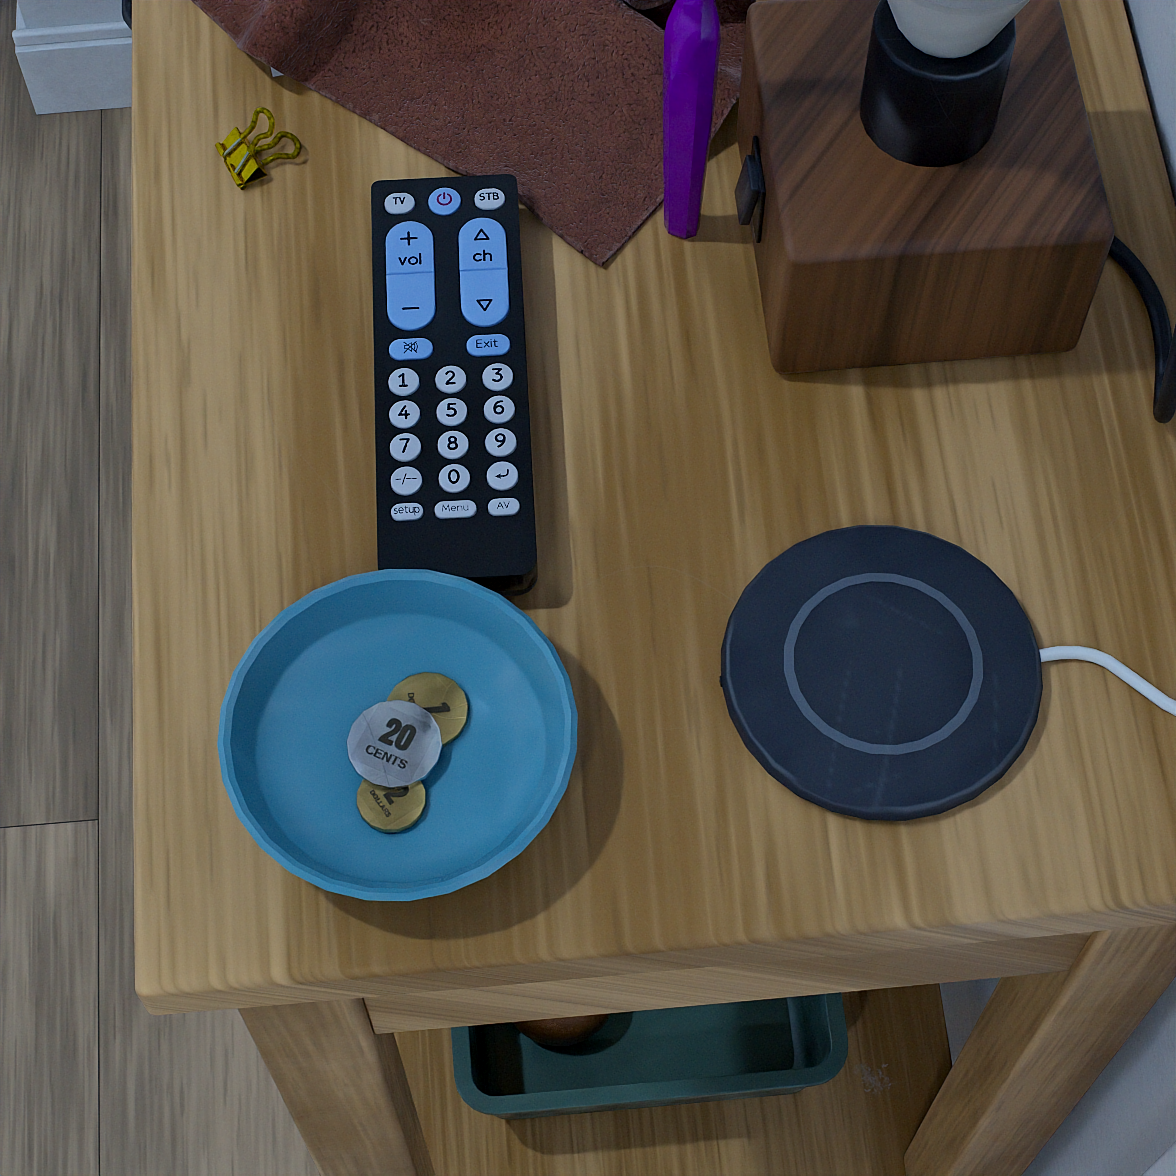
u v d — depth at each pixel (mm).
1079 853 675
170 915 668
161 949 663
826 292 702
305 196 780
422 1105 1237
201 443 737
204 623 709
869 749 680
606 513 725
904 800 673
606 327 756
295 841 665
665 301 760
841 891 670
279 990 665
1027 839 677
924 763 679
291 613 683
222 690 699
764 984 792
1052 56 717
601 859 675
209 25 813
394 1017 788
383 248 747
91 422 1667
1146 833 678
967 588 704
